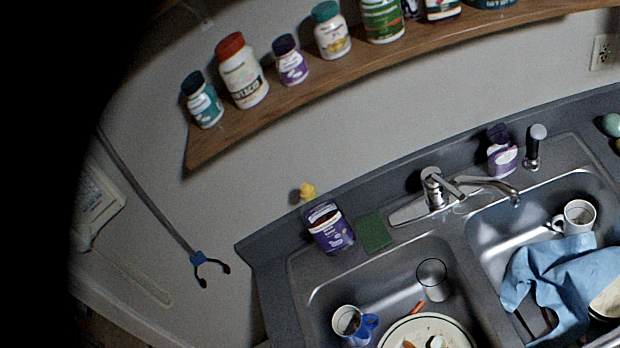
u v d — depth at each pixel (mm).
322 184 891
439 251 1048
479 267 968
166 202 622
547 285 1144
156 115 468
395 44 576
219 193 712
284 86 537
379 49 570
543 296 1142
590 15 856
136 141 468
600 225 1193
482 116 994
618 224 1103
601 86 1104
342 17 521
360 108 779
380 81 750
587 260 1081
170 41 385
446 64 802
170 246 710
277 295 912
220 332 1067
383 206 1019
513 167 1056
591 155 1116
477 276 959
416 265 1073
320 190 902
